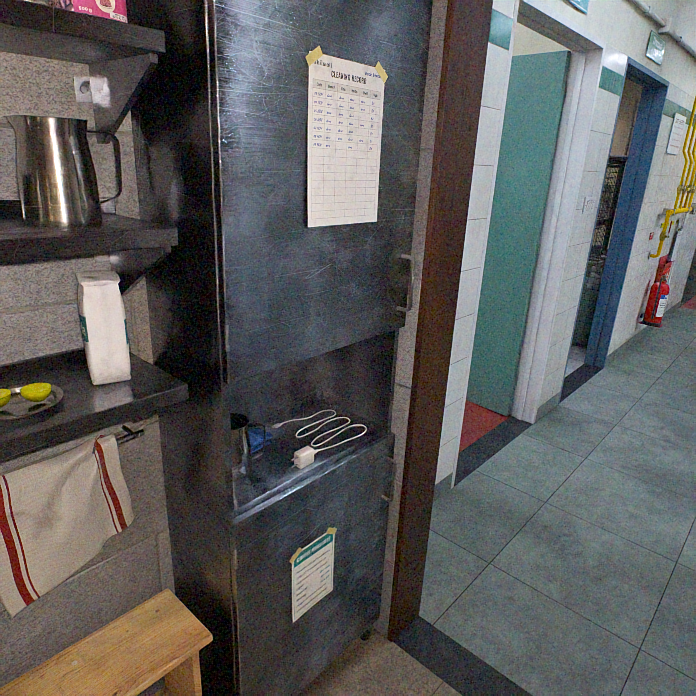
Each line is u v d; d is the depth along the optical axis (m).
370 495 1.422
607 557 2.125
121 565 1.211
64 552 1.006
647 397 3.674
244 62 0.796
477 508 2.394
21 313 0.912
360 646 1.684
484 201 2.029
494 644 1.713
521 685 1.580
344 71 0.949
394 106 1.077
